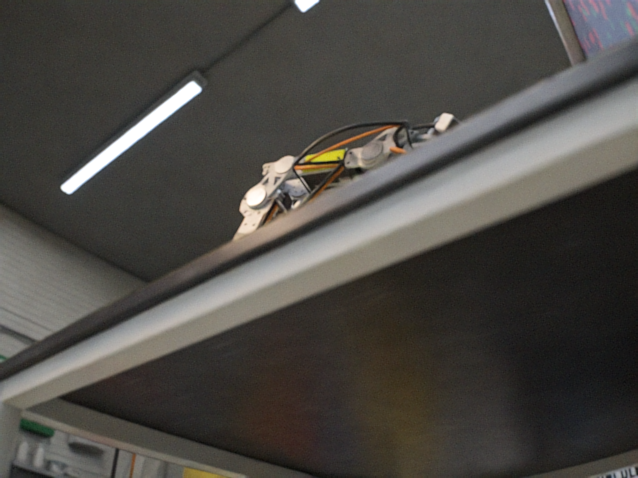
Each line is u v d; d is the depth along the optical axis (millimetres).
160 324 455
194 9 2680
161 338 459
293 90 3115
